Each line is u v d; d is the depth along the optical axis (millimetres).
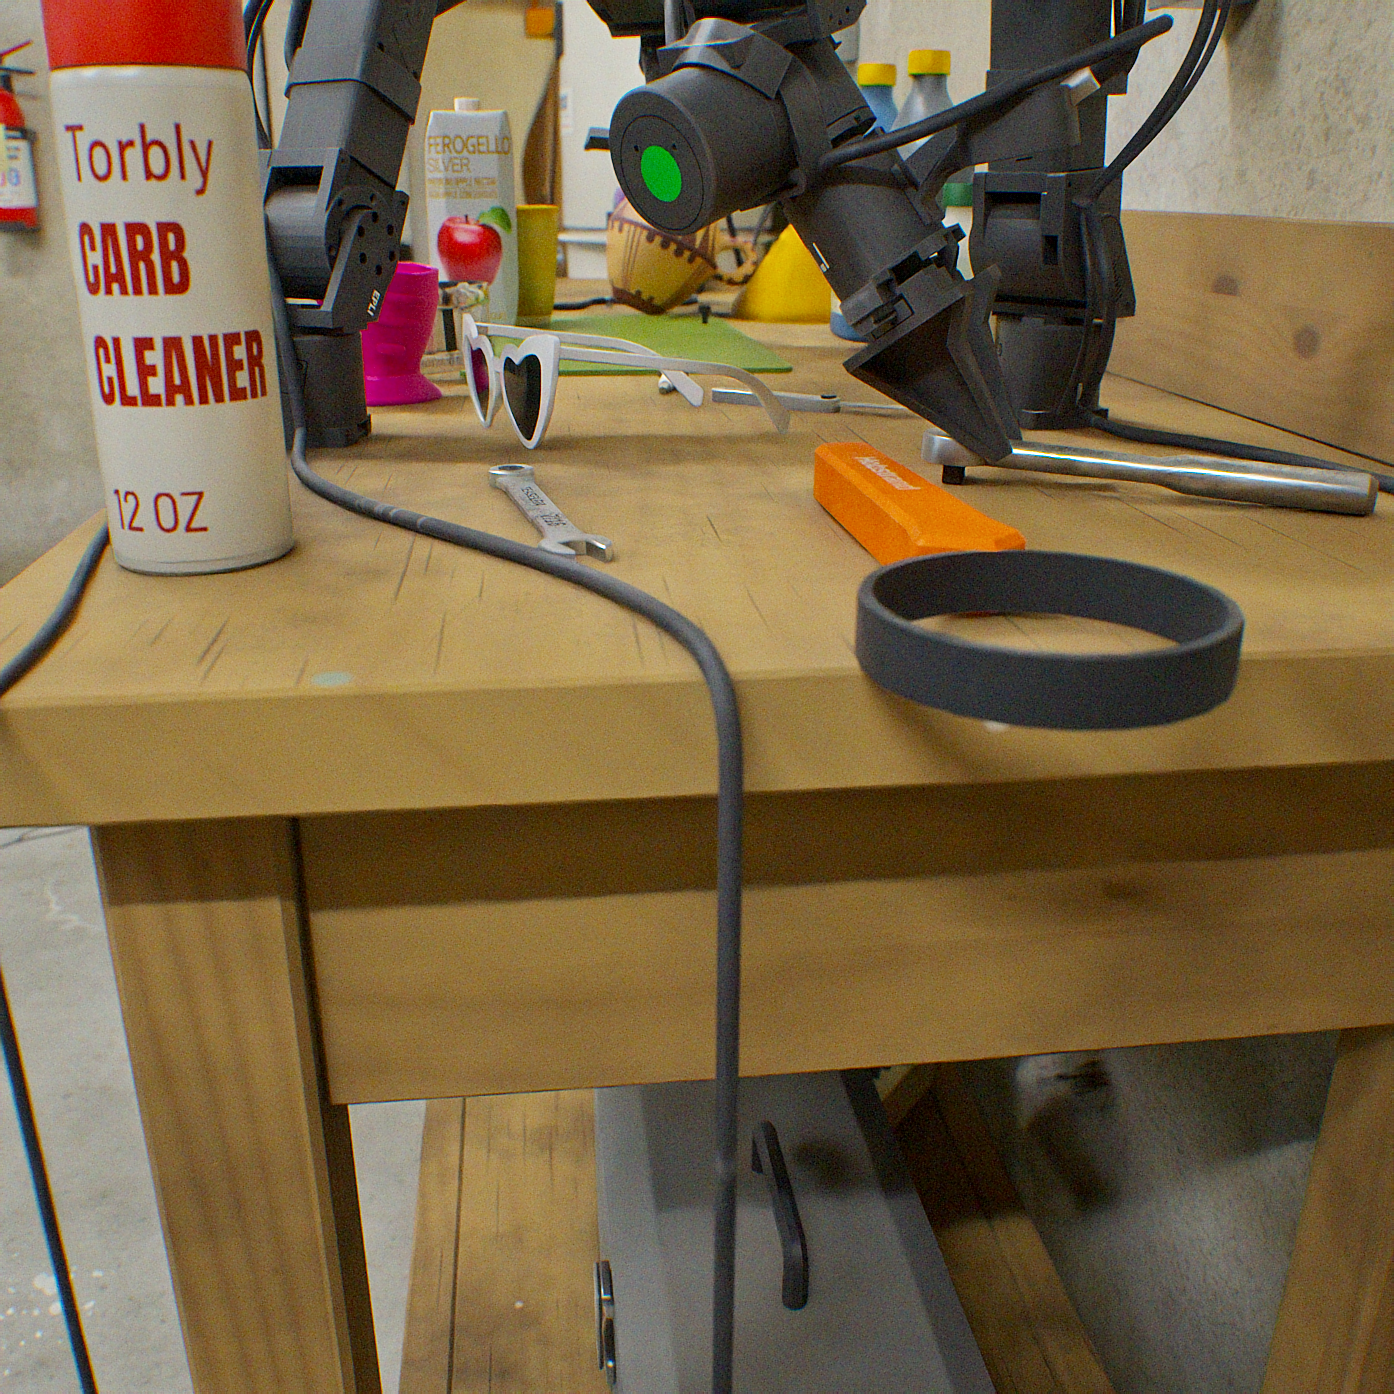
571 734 392
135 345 455
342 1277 521
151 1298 1321
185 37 429
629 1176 908
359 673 390
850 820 484
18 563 3429
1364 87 740
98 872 445
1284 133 822
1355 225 709
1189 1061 1001
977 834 492
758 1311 787
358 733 384
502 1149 1211
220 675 388
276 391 494
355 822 461
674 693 392
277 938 459
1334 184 774
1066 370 775
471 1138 1225
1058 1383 970
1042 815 493
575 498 608
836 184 584
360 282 705
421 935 479
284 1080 479
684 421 806
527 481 616
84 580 470
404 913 475
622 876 480
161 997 462
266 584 477
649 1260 831
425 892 473
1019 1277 1068
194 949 457
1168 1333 1047
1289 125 816
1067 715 341
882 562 492
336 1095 498
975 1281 1064
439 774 392
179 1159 486
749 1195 879
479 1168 1187
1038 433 775
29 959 1906
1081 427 791
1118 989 525
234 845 445
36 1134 382
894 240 586
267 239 700
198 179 443
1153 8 875
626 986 497
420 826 464
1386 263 685
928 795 484
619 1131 954
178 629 428
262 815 390
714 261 1410
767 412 755
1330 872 518
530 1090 508
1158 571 412
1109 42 536
